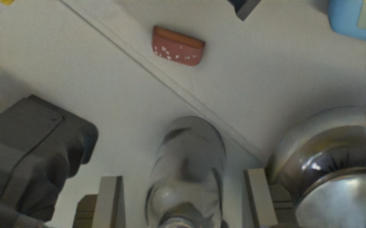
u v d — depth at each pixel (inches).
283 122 16.46
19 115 15.78
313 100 16.22
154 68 16.34
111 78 16.45
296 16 15.59
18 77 16.63
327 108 16.25
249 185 8.83
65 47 16.28
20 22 16.17
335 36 15.67
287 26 15.68
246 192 8.78
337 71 15.93
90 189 17.49
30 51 16.39
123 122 16.80
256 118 16.48
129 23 15.96
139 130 16.84
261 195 8.59
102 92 16.59
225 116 16.53
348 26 14.59
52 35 16.21
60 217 17.84
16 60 16.49
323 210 14.21
